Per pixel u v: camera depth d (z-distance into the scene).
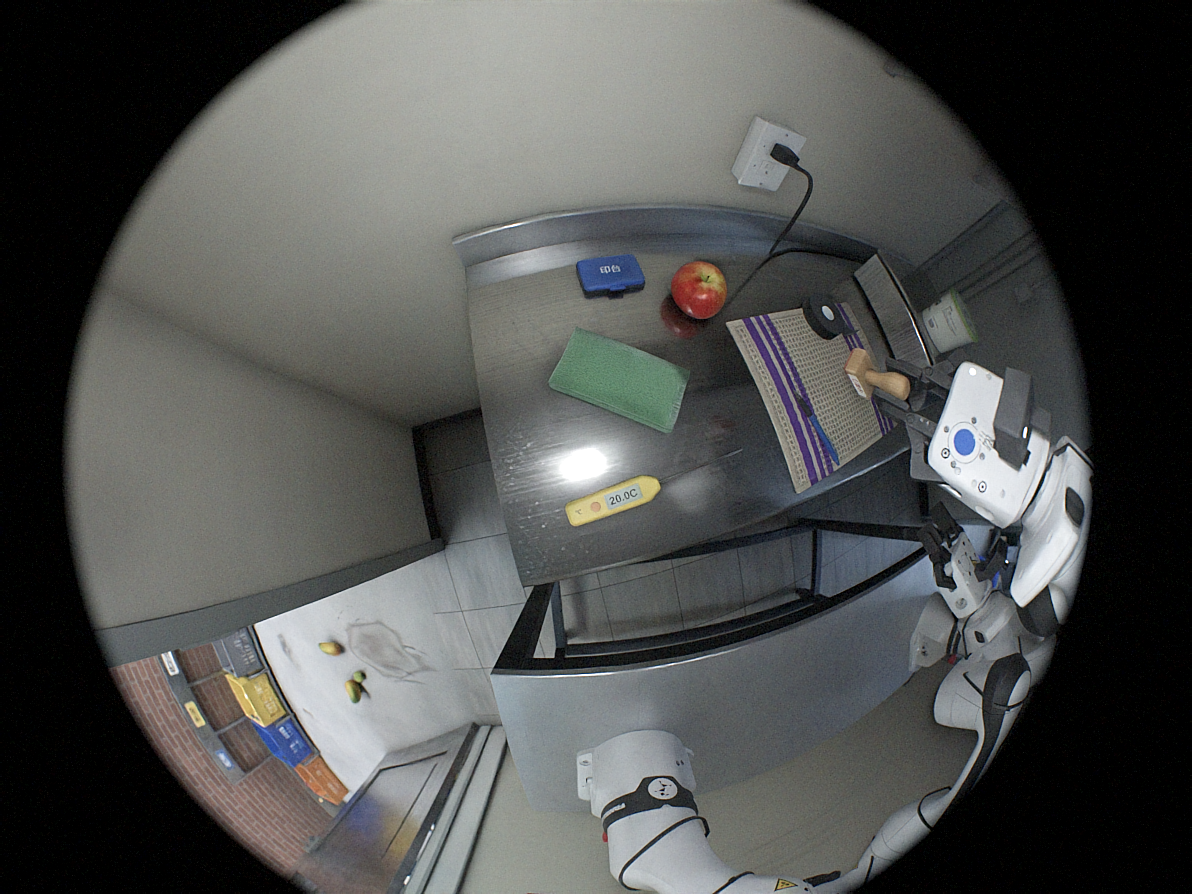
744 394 0.353
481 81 0.105
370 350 0.522
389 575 1.105
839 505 1.111
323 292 0.310
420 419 1.032
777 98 0.102
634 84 0.129
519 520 0.340
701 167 0.257
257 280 0.201
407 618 1.083
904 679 0.269
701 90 0.125
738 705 0.297
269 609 0.286
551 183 0.278
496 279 0.376
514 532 0.338
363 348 0.504
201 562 0.173
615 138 0.212
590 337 0.341
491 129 0.174
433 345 0.601
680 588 1.091
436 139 0.164
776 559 1.093
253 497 0.329
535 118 0.171
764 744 0.281
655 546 0.335
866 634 0.299
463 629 1.079
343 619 1.076
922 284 0.271
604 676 0.309
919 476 0.122
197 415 0.203
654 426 0.340
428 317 0.498
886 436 0.345
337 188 0.163
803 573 1.081
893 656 0.285
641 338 0.362
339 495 0.602
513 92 0.129
